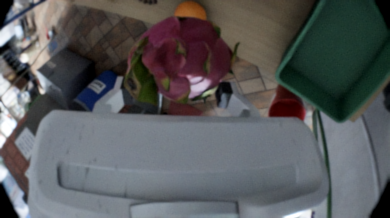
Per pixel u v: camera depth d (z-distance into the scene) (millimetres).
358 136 567
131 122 109
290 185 96
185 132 110
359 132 569
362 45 262
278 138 116
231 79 1543
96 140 96
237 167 99
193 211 68
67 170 82
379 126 440
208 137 110
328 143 799
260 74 1398
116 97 136
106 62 2035
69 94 1876
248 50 413
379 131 432
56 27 1982
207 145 106
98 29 1725
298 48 351
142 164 93
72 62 1995
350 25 254
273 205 75
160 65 108
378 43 231
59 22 1887
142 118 112
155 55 104
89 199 73
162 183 90
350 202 432
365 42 253
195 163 98
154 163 94
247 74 1448
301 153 110
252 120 124
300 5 291
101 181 84
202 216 68
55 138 90
